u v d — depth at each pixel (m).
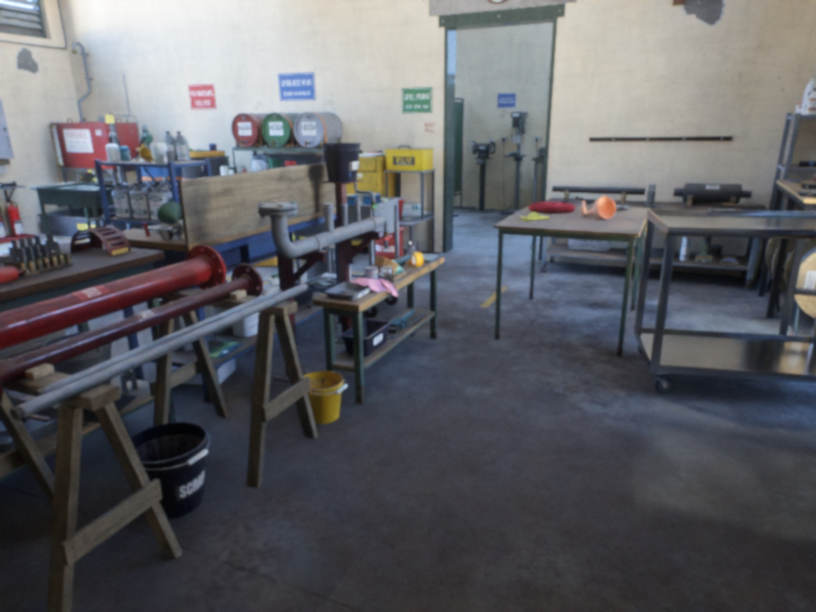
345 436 2.760
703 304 4.657
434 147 6.322
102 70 7.925
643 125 5.444
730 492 2.328
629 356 3.655
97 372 1.636
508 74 9.096
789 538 2.078
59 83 8.021
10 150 7.377
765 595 1.835
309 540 2.080
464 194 9.917
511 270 5.785
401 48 6.172
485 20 5.752
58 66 7.985
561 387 3.241
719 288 5.086
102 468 2.537
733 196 5.075
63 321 2.031
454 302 4.783
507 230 3.711
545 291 5.060
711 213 3.361
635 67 5.343
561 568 1.940
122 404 2.662
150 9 7.335
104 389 1.609
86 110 8.245
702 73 5.150
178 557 2.012
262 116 6.806
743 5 4.910
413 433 2.779
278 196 3.388
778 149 5.080
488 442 2.695
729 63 5.053
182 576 1.929
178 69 7.415
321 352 3.773
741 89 5.069
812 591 1.851
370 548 2.037
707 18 5.029
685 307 4.588
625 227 3.565
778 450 2.618
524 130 9.146
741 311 4.479
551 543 2.053
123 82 7.836
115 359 1.747
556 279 5.437
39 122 7.833
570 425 2.838
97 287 2.187
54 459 2.613
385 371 3.473
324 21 6.441
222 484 2.409
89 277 2.346
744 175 5.232
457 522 2.163
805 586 1.870
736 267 5.009
